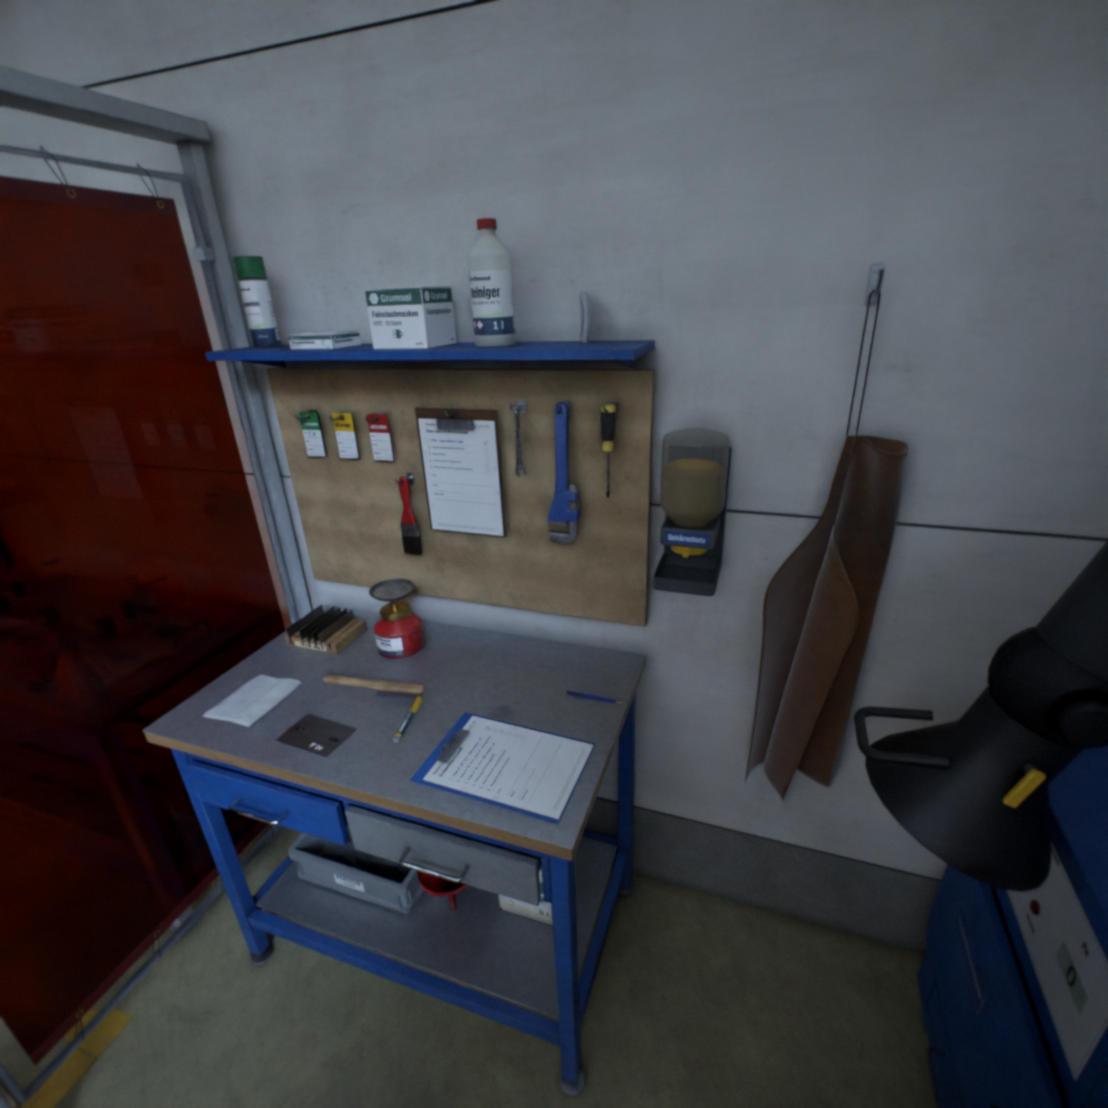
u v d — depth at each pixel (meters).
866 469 1.224
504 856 1.160
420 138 1.290
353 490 1.685
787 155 1.089
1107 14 0.894
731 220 1.158
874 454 1.182
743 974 1.683
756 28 1.034
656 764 1.767
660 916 1.847
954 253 1.065
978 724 0.932
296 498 1.769
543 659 1.601
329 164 1.379
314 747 1.317
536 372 1.368
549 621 1.690
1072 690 0.815
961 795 0.922
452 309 1.356
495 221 1.192
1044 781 0.894
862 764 1.537
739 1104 1.416
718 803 1.748
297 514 1.851
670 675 1.626
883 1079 1.450
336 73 1.295
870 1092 1.428
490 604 1.684
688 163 1.145
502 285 1.213
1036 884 0.912
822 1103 1.412
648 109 1.132
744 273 1.187
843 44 1.004
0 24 1.520
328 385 1.573
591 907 1.667
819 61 1.023
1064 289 1.035
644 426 1.334
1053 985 0.943
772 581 1.313
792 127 1.071
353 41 1.258
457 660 1.612
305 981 1.710
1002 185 1.008
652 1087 1.453
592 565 1.522
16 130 1.632
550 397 1.381
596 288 1.292
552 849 1.075
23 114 1.604
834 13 0.993
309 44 1.289
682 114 1.117
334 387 1.569
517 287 1.347
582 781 1.198
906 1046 1.511
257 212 1.489
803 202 1.109
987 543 1.234
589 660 1.589
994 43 0.945
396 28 1.221
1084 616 0.809
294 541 1.854
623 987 1.663
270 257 1.526
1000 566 1.243
